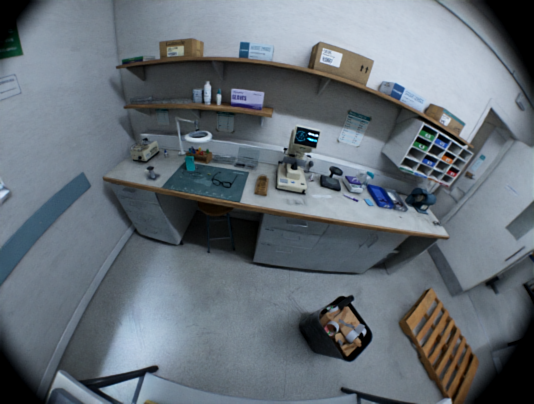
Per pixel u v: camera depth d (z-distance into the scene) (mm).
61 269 704
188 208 1629
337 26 675
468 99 671
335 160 1283
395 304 1272
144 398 465
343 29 680
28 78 315
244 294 1320
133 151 1061
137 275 1247
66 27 371
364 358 902
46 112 494
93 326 789
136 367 691
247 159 1338
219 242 1702
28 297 412
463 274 1184
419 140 928
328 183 1160
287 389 752
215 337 1008
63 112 608
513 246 630
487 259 912
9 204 362
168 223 1252
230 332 1056
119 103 1068
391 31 601
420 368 723
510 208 722
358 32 669
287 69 869
